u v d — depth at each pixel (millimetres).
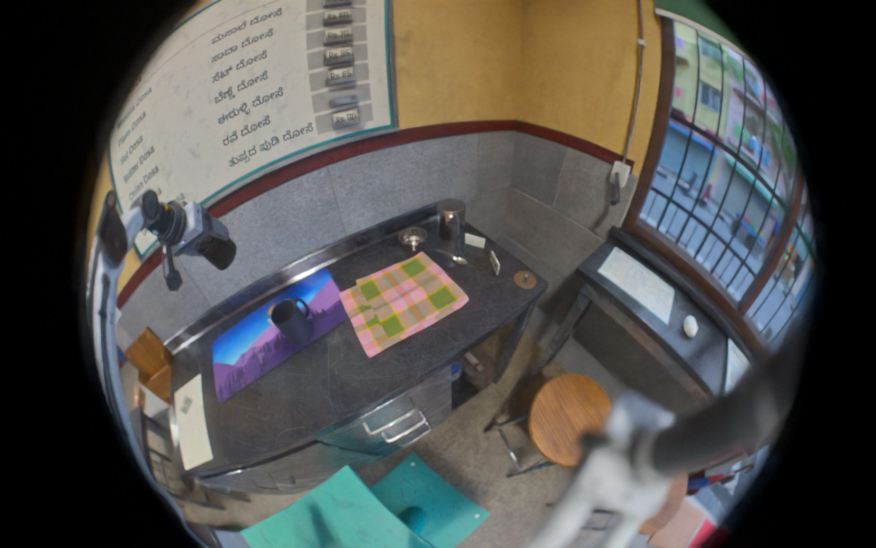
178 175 245
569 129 726
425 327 559
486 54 613
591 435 78
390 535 215
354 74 432
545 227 1066
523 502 754
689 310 477
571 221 922
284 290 646
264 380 419
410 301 601
